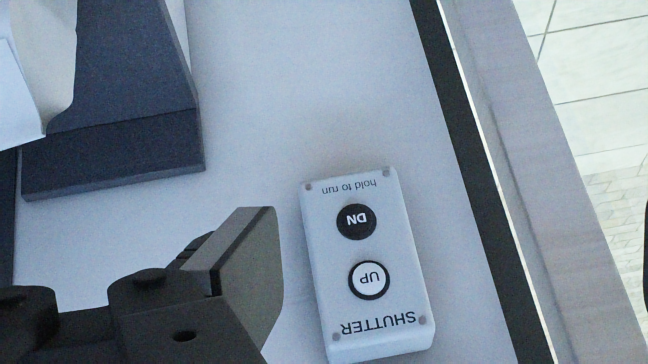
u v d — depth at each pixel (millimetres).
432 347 572
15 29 438
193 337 78
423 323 529
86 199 654
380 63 704
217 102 695
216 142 673
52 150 661
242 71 710
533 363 640
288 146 667
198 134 660
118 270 619
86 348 100
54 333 104
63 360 100
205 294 113
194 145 654
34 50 464
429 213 626
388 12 733
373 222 568
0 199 653
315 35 725
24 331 96
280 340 582
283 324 588
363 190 584
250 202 642
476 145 747
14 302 101
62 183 644
